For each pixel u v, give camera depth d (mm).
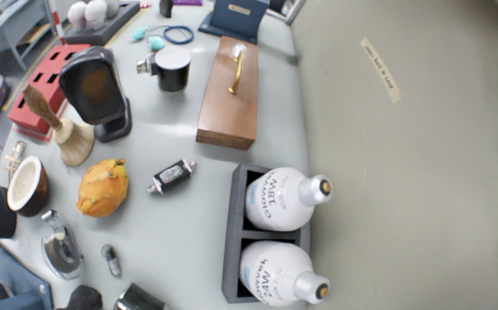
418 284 96
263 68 414
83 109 155
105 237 174
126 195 209
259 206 189
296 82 445
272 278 144
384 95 195
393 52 173
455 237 77
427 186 124
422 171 134
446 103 105
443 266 78
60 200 152
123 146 229
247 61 332
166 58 211
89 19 181
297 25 522
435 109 120
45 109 95
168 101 285
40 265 89
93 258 152
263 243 204
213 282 214
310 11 436
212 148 289
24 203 80
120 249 178
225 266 216
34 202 98
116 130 218
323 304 211
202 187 261
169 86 242
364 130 229
